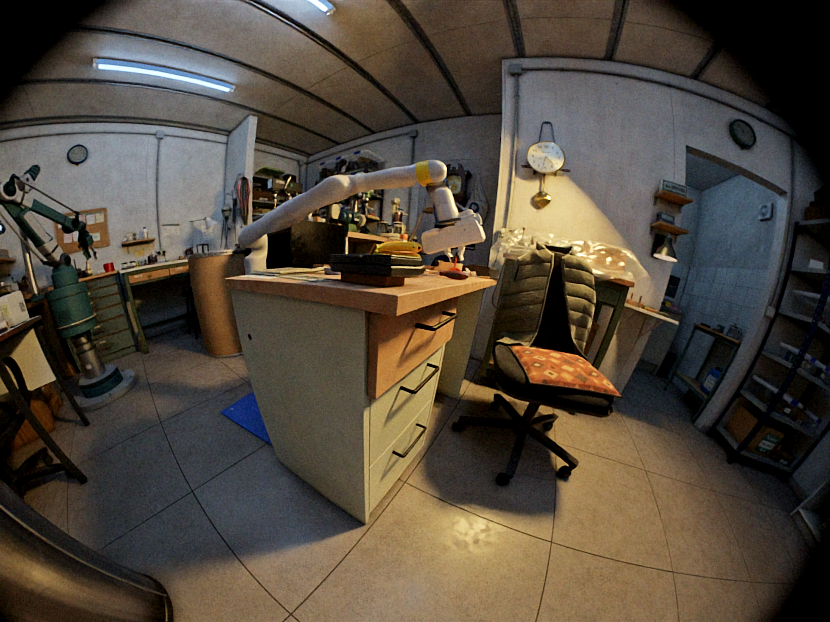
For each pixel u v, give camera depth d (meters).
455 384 1.300
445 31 0.506
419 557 0.527
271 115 1.511
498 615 0.340
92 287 1.059
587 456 0.864
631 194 0.766
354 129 2.020
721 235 0.786
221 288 1.407
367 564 0.502
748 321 0.601
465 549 0.545
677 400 1.293
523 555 0.499
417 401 0.625
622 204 0.834
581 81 0.511
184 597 0.283
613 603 0.264
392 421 0.509
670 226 0.637
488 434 1.051
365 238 1.585
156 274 1.471
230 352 1.648
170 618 0.207
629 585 0.291
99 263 1.211
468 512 0.671
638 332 1.070
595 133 0.694
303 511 0.645
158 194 1.446
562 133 0.816
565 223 1.112
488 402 1.308
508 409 1.059
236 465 0.769
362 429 0.399
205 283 1.339
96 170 0.750
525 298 0.904
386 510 0.681
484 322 1.725
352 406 0.387
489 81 0.947
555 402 0.604
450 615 0.359
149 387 1.138
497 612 0.349
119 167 0.934
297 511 0.641
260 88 1.015
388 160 2.234
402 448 0.657
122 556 0.292
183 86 0.649
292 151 2.511
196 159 1.574
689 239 1.273
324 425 0.472
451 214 0.560
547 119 0.810
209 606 0.289
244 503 0.627
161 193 1.469
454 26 0.450
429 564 0.505
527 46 0.471
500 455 0.920
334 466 0.537
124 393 1.017
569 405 0.588
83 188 0.734
